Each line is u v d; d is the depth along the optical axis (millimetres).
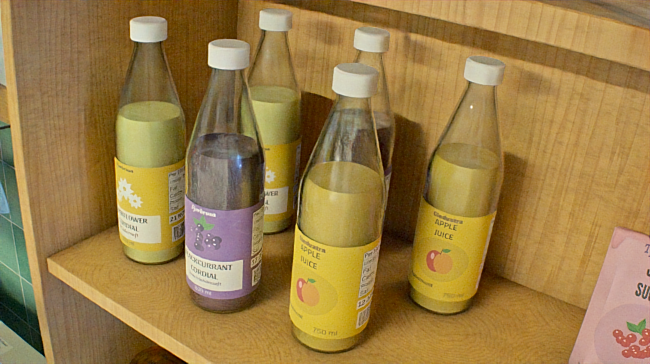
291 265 678
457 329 601
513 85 616
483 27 297
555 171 619
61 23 574
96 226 694
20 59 549
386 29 676
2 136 1267
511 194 654
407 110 693
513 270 680
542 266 659
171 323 573
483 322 614
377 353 561
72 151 634
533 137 621
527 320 621
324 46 728
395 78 689
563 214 628
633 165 572
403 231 747
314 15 722
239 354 544
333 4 703
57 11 566
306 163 798
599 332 504
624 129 567
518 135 630
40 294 656
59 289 673
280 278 654
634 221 587
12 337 1251
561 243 639
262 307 608
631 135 564
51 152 612
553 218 635
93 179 670
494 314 627
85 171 657
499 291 664
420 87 675
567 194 619
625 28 260
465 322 612
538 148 622
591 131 586
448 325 606
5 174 1311
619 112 564
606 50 267
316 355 552
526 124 621
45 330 680
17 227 1355
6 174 1308
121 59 652
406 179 722
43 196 619
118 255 663
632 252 486
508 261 681
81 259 649
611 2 318
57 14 567
